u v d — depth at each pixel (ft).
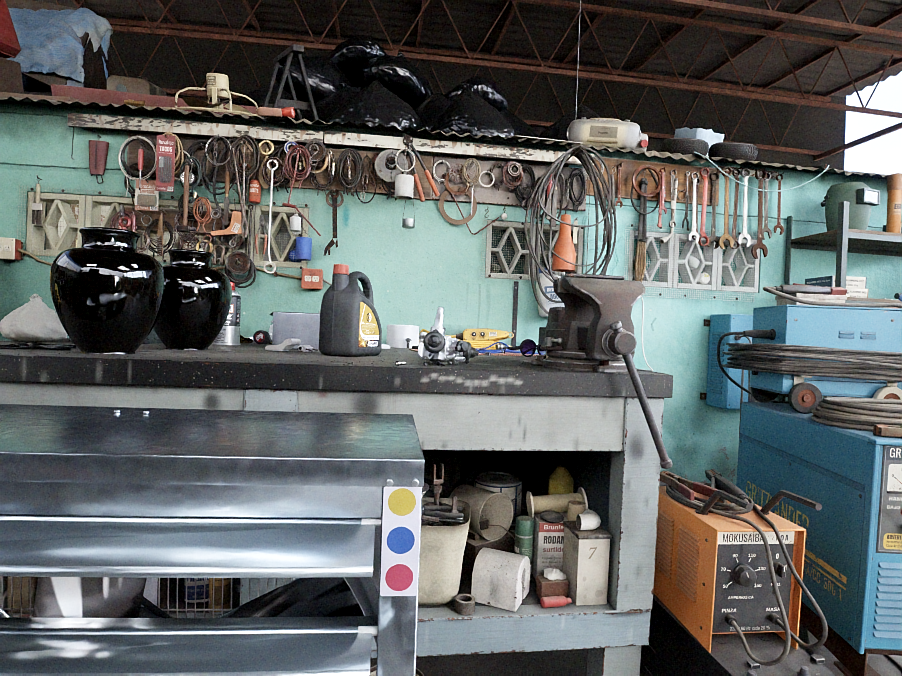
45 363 3.679
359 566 1.750
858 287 9.507
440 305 9.515
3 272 8.540
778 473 5.716
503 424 4.197
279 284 9.136
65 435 2.131
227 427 2.449
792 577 4.231
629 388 4.261
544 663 5.473
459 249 9.536
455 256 9.529
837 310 5.724
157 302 4.294
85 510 1.877
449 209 9.494
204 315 5.117
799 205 10.420
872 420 4.631
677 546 4.682
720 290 10.262
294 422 2.647
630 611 4.371
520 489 5.888
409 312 9.445
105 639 1.882
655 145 25.897
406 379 4.021
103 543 1.776
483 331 8.855
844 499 4.587
